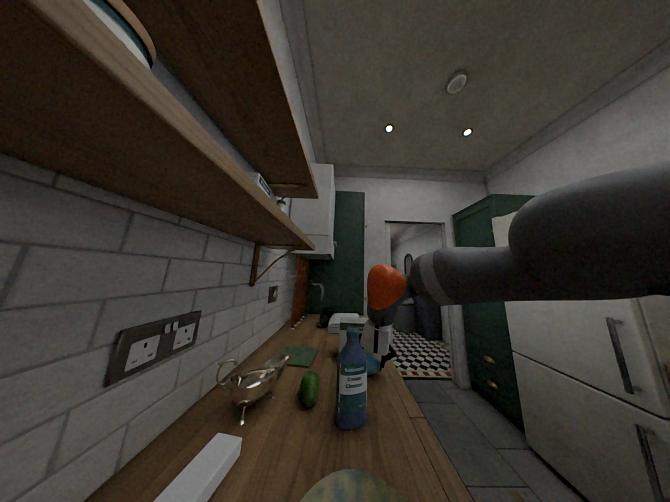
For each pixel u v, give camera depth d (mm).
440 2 830
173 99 125
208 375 434
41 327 189
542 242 184
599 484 801
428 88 1210
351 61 1071
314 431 339
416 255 4196
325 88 1232
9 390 172
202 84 335
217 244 448
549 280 216
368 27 921
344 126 1544
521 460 1045
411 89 1220
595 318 833
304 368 561
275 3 747
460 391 1662
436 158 1920
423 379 1837
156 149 148
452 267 300
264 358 617
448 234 2042
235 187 211
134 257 271
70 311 209
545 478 954
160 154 154
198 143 148
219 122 420
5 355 169
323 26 923
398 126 1525
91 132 132
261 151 517
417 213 2089
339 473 253
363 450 305
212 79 326
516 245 217
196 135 145
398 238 5612
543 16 863
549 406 1001
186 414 368
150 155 156
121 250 256
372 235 2014
